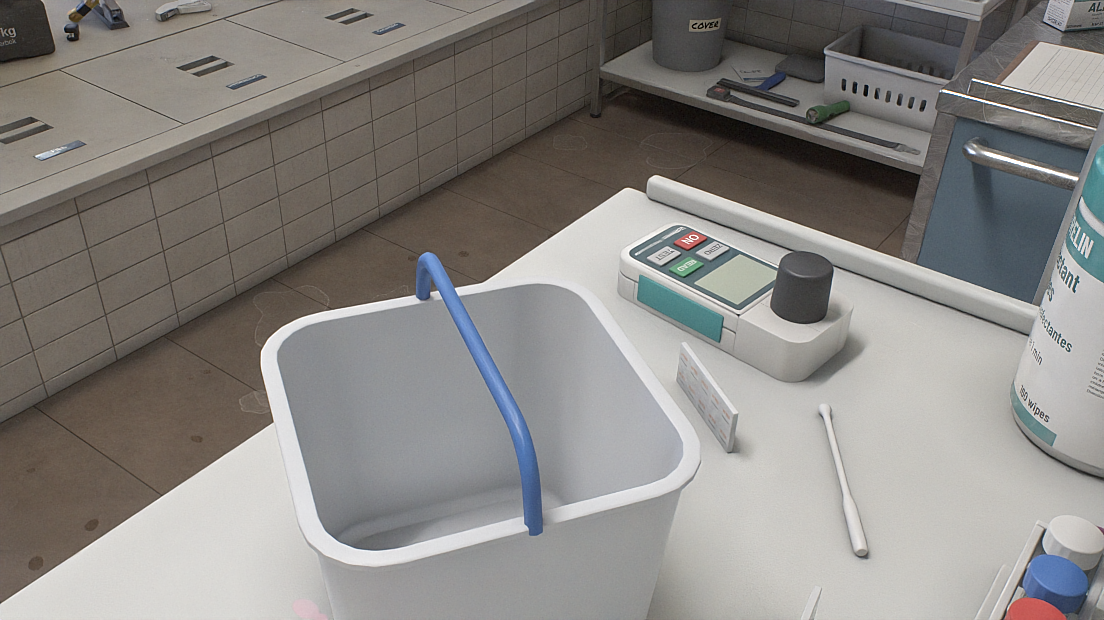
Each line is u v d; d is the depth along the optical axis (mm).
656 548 479
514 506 636
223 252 2320
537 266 867
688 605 582
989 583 602
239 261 2368
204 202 2226
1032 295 1363
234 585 585
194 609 571
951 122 1323
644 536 465
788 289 738
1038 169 1217
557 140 3130
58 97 2267
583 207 2795
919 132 2840
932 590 597
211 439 2003
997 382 756
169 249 2197
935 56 2973
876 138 2800
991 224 1353
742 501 650
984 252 1376
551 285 575
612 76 3162
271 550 606
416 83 2638
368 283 2462
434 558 413
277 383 495
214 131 2161
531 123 3124
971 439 704
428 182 2823
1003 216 1339
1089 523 555
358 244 2606
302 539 614
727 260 815
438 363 579
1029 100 1252
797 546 620
